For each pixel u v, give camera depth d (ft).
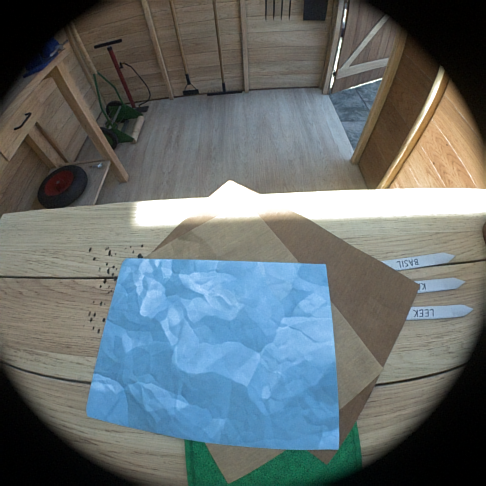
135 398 0.794
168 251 1.079
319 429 0.687
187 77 6.362
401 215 1.093
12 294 1.045
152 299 0.972
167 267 1.034
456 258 0.954
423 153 2.929
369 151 4.442
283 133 5.715
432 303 0.872
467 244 0.980
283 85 6.721
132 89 6.739
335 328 0.850
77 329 0.942
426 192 1.150
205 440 0.700
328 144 5.400
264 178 5.010
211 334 0.874
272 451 0.672
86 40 5.341
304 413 0.717
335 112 6.033
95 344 0.906
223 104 6.591
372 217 1.101
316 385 0.757
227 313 0.910
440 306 0.855
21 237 1.225
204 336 0.872
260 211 1.154
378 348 0.812
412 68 2.822
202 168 5.318
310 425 0.696
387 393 0.735
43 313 0.987
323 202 1.169
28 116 2.498
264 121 6.021
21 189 4.236
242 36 5.473
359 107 6.132
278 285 0.949
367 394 0.733
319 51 5.819
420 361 0.771
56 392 0.811
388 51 6.005
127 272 1.044
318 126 5.765
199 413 0.745
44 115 4.750
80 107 3.642
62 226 1.235
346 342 0.823
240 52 5.918
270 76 6.493
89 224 1.224
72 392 0.812
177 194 4.984
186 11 5.003
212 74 6.446
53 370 0.857
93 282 1.049
